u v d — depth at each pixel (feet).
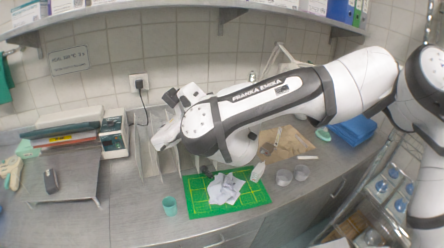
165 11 2.370
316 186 2.015
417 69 0.495
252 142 1.221
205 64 2.997
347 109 0.856
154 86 2.886
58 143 1.887
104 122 2.248
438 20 1.246
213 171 2.249
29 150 1.988
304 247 3.612
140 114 2.956
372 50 0.788
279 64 3.441
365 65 0.778
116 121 2.283
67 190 1.538
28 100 2.124
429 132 0.554
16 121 2.147
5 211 1.178
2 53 1.421
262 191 1.983
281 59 3.441
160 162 2.303
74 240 1.255
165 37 2.565
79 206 1.603
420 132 0.600
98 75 2.467
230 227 1.655
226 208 1.794
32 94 2.120
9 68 1.614
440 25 1.237
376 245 2.130
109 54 2.391
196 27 2.641
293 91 0.849
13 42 1.231
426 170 0.519
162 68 2.788
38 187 1.462
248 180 2.125
